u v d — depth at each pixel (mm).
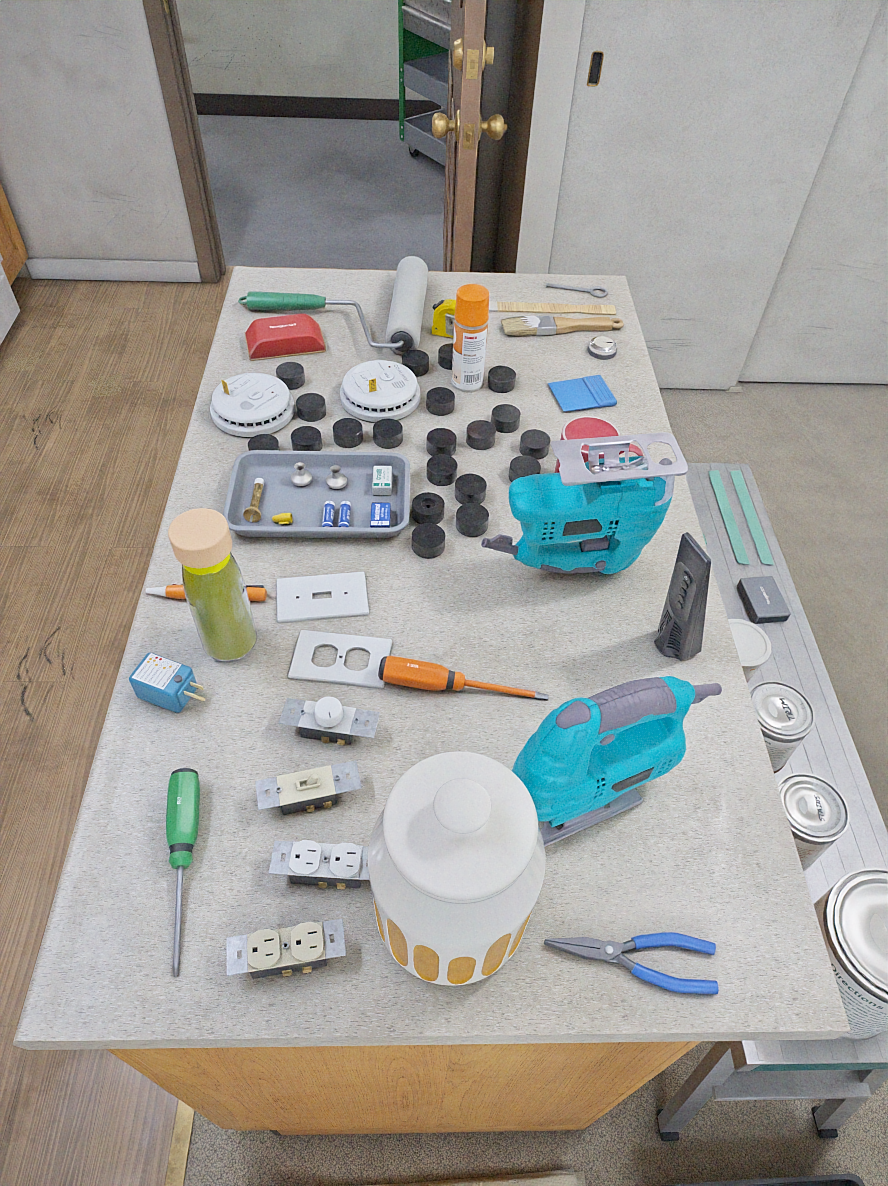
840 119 2211
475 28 1754
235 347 1364
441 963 674
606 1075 1011
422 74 3582
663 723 796
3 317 2816
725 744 916
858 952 997
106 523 2348
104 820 834
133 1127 1430
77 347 2884
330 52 3995
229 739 898
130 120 2735
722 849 837
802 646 1526
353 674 952
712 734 923
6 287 2835
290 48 3979
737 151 2230
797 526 2437
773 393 2853
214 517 839
